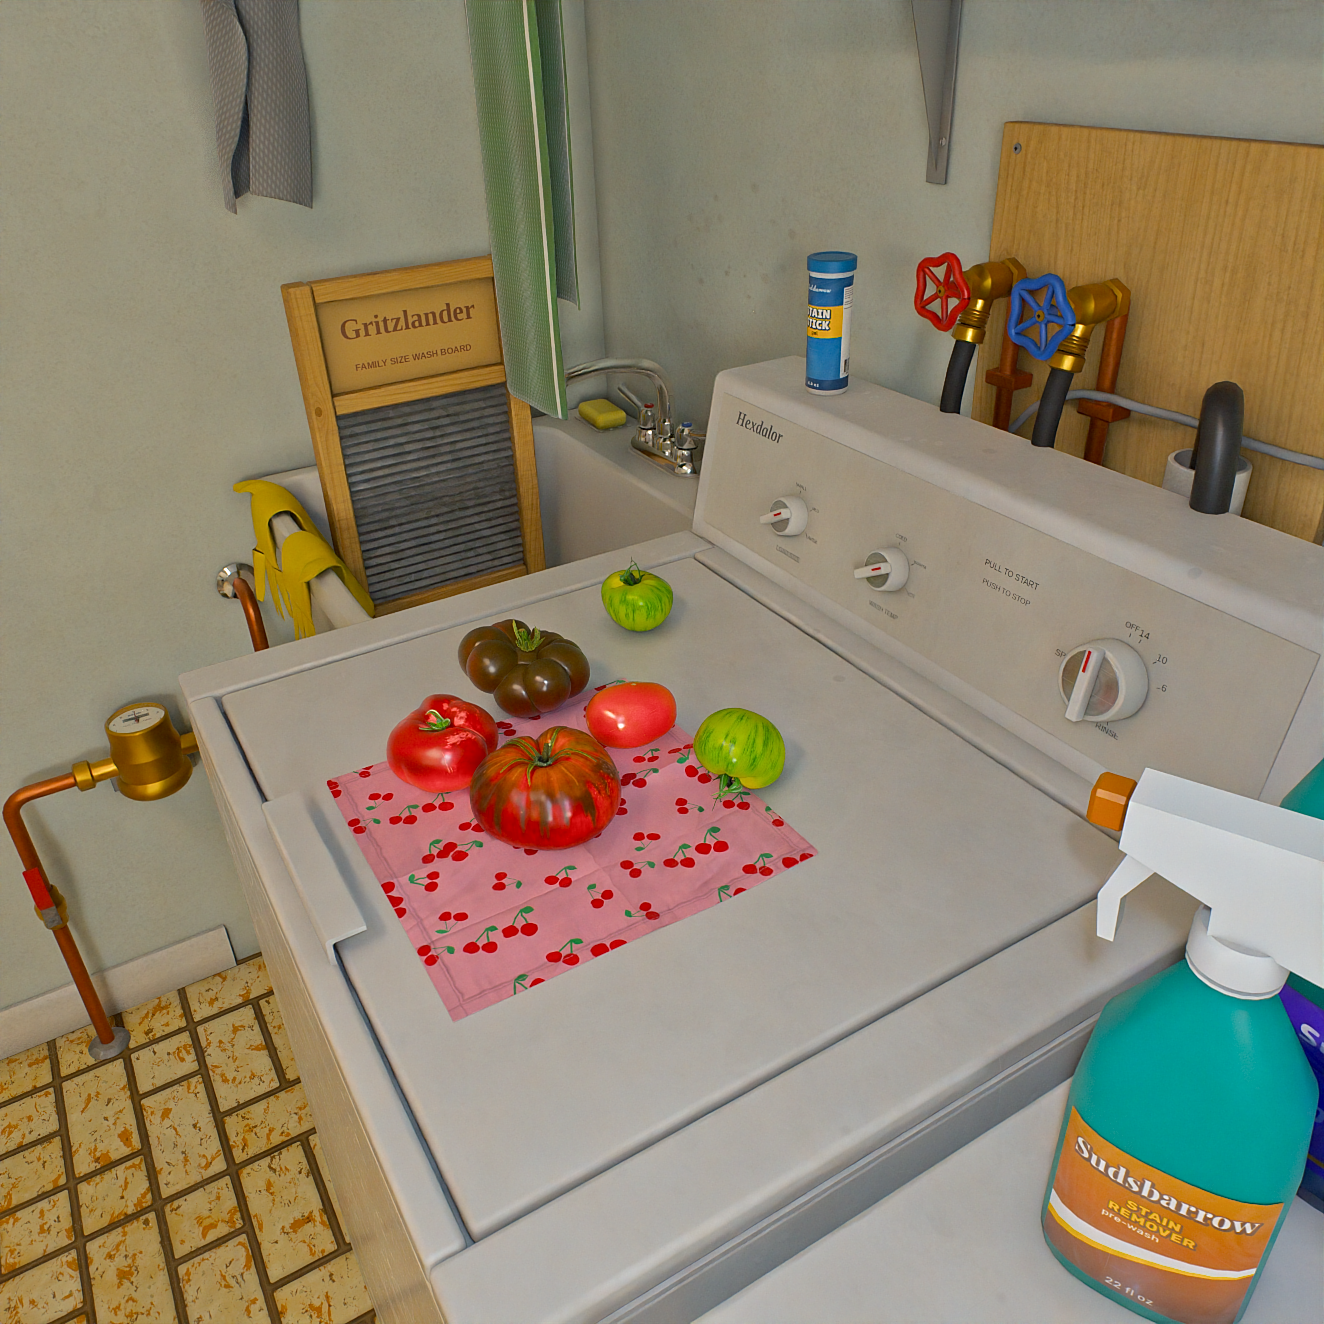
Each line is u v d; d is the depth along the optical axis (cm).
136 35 129.5
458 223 158.2
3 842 162.7
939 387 115.9
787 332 135.7
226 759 86.9
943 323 94.6
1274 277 80.3
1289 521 84.8
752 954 67.3
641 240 159.2
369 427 149.9
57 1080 172.6
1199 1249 44.2
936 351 114.7
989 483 86.0
